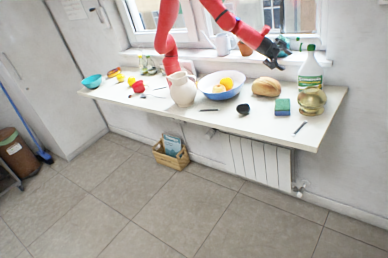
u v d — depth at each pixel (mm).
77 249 1900
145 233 1872
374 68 1078
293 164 1597
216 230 1759
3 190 2705
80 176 2588
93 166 2671
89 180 2504
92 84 1861
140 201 2131
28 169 2746
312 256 1485
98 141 3042
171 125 2280
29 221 2248
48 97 2528
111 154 2767
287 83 1330
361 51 1071
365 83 1132
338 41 1101
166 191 2153
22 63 2303
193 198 2027
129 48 2123
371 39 1026
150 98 1566
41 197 2469
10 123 2850
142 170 2438
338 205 1618
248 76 1484
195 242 1724
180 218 1905
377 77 1090
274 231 1657
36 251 1973
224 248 1644
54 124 2624
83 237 1974
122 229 1950
